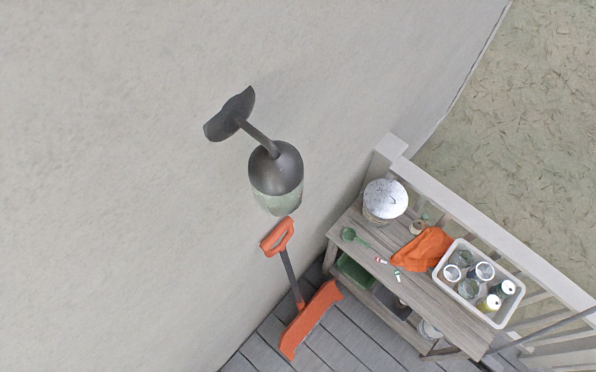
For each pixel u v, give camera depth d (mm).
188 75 547
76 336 753
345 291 2516
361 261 1824
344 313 2466
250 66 636
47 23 345
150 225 716
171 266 878
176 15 463
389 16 966
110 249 650
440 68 1830
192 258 956
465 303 1660
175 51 492
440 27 1402
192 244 893
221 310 1486
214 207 873
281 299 2515
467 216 1749
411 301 1758
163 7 444
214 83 595
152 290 900
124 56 442
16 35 329
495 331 1711
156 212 687
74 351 775
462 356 1771
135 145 547
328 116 1084
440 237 1858
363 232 1879
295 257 2007
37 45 350
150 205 664
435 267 1817
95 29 385
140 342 1026
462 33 1738
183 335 1314
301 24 676
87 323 758
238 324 1913
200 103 597
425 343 2252
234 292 1483
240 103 662
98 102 450
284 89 772
